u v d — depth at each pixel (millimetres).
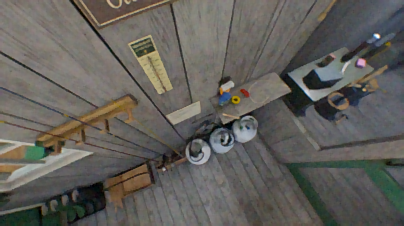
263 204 1493
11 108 367
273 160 1684
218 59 606
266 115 1509
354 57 1165
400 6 960
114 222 1543
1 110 358
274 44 686
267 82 948
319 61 1179
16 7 217
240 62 702
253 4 426
